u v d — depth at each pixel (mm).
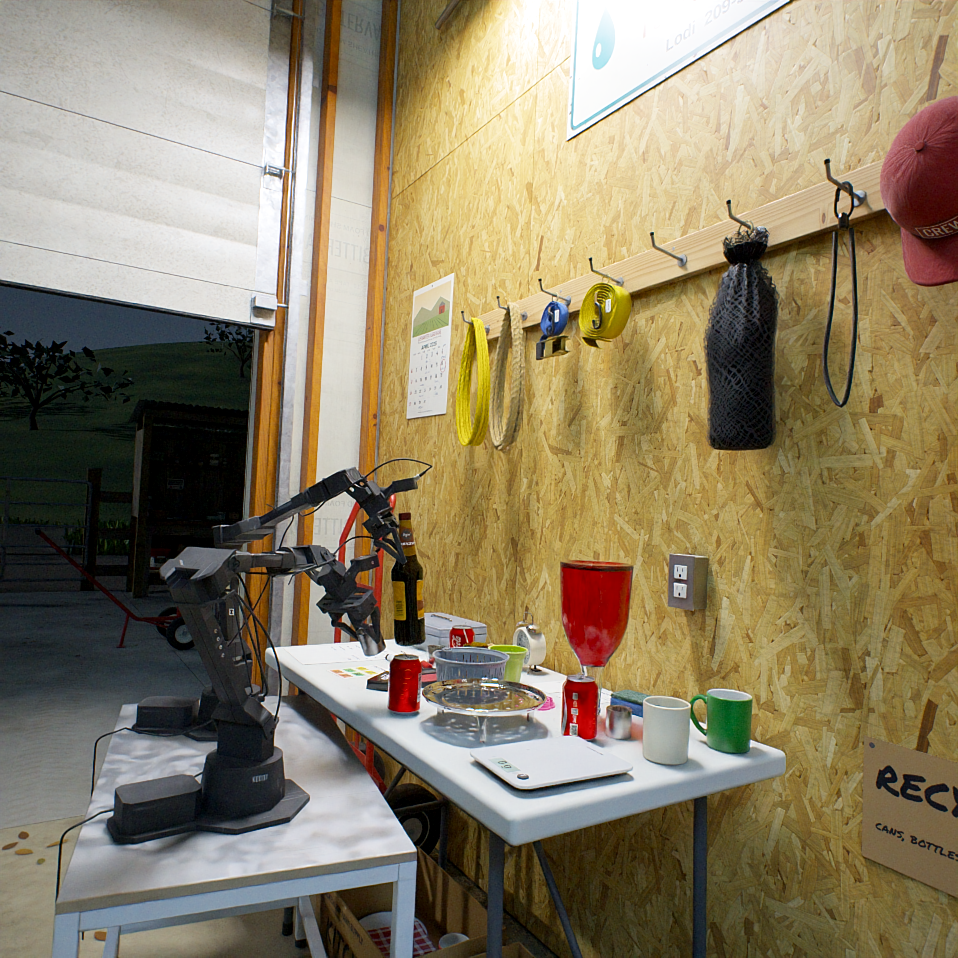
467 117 2495
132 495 8424
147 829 1053
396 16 3045
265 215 2683
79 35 2361
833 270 1226
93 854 996
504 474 2165
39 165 2295
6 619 6247
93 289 2374
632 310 1736
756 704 1380
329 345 2958
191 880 940
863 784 1195
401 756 1247
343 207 2999
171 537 8692
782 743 1328
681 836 1514
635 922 1610
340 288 2987
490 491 2226
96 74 2389
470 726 1348
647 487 1659
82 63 2364
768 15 1452
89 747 3204
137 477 8123
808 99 1363
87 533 8233
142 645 5418
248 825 1086
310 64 2723
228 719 1159
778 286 1394
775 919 1319
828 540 1275
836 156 1307
